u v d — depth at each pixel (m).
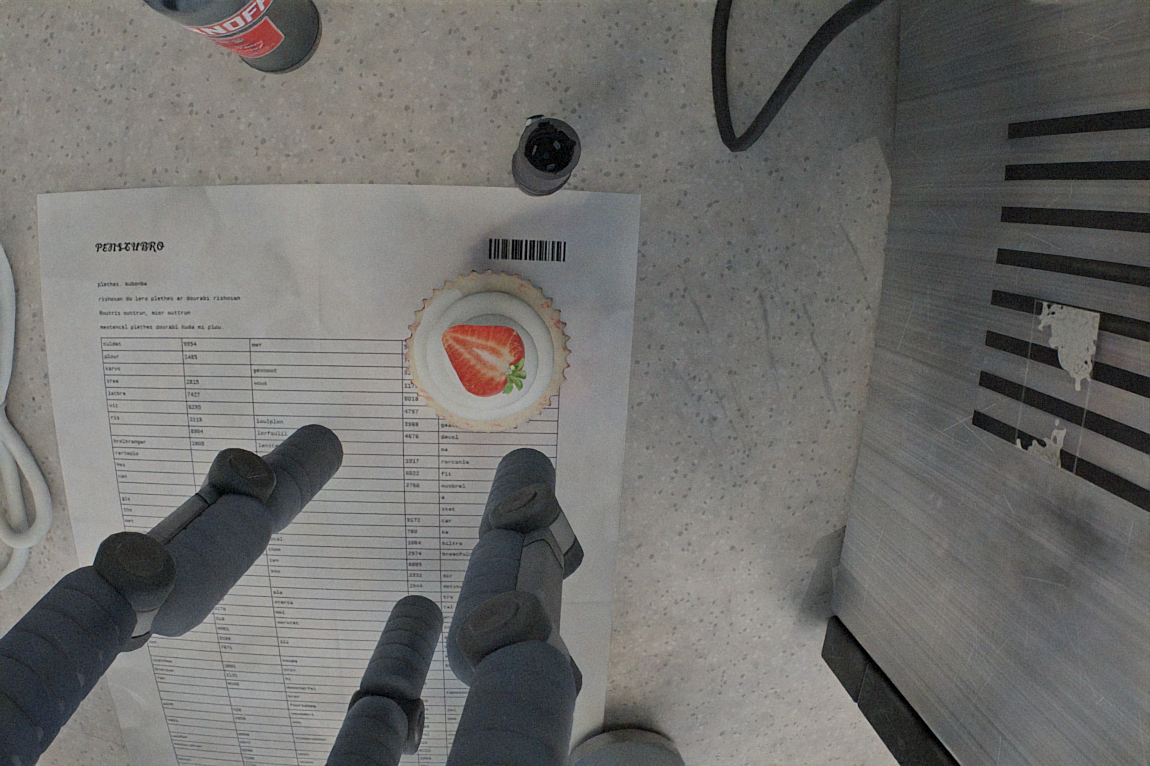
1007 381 0.240
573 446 0.351
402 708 0.167
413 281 0.322
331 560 0.352
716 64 0.306
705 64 0.311
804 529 0.379
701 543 0.374
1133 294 0.179
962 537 0.264
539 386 0.290
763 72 0.315
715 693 0.401
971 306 0.262
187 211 0.300
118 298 0.306
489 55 0.300
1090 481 0.196
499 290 0.286
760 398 0.357
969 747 0.245
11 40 0.266
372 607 0.361
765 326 0.347
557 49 0.303
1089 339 0.198
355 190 0.308
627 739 0.381
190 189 0.298
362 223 0.312
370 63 0.295
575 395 0.344
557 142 0.254
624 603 0.378
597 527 0.363
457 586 0.363
